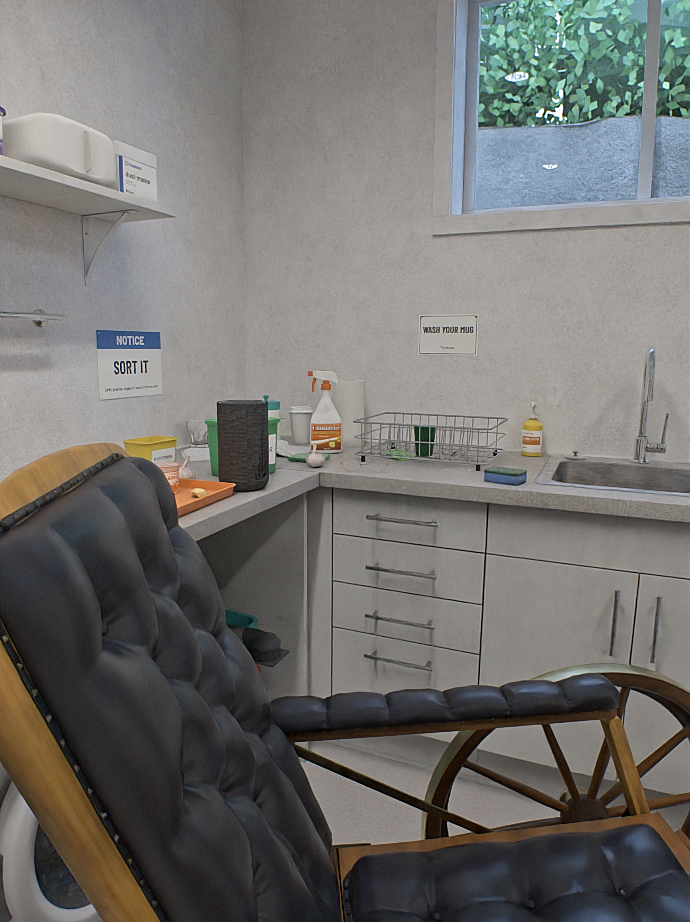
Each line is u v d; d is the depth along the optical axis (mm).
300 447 2167
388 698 1062
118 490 702
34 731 449
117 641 586
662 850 956
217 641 892
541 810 1699
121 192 1525
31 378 1586
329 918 816
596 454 2038
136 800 501
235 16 2254
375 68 2124
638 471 1877
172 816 523
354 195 2226
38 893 956
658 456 1964
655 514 1420
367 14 2105
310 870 827
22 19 1463
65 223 1643
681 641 1475
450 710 1042
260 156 2347
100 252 1707
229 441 1466
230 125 2286
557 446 2084
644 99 1956
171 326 2077
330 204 2267
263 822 705
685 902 854
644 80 1947
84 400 1756
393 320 2242
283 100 2276
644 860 941
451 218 2093
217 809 600
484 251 2079
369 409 2332
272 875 674
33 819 935
